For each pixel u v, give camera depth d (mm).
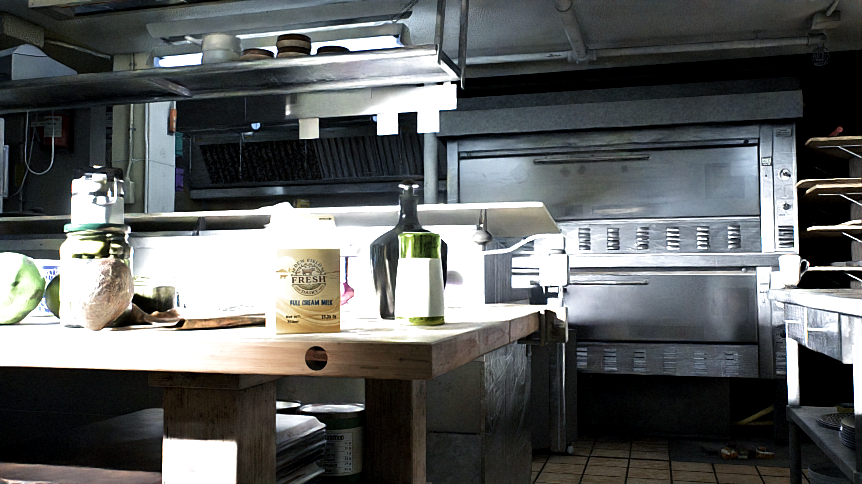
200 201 6890
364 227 2307
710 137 4511
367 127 6075
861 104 4731
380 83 2654
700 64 5020
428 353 832
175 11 3515
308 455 1650
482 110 4725
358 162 6275
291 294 956
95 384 2503
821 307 2136
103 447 1404
